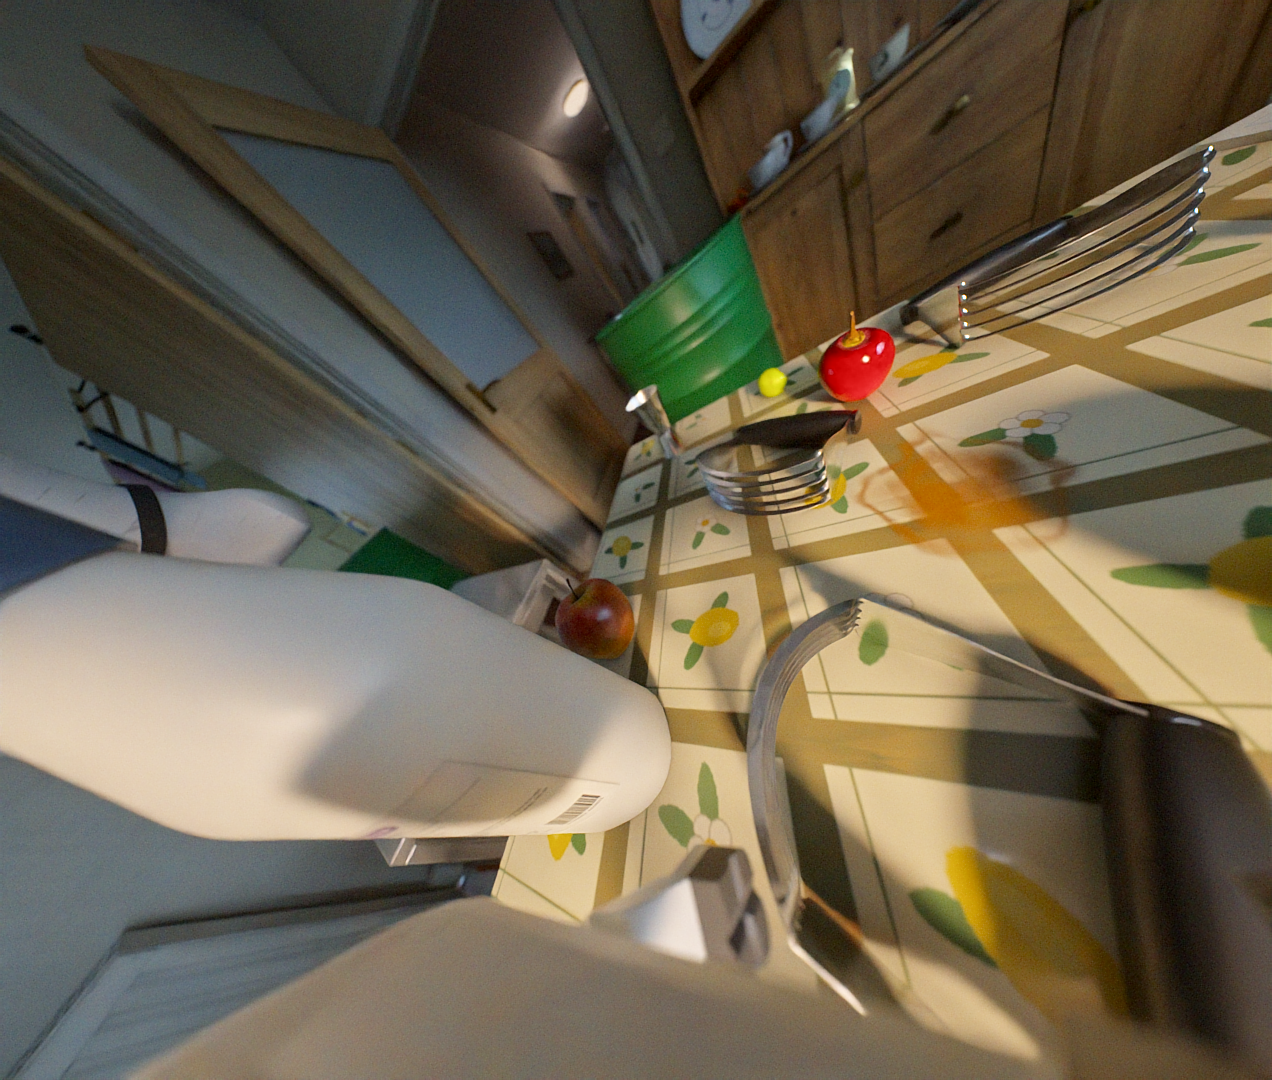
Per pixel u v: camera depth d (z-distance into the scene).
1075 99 0.728
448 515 1.392
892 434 0.212
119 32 0.782
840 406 0.261
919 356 0.243
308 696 0.066
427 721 0.079
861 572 0.164
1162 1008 0.060
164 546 0.300
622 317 0.927
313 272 0.981
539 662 0.116
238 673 0.063
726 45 0.865
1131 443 0.132
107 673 0.056
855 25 0.899
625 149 1.167
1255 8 0.624
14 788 0.443
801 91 0.997
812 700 0.141
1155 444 0.128
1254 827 0.064
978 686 0.114
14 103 0.613
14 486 0.234
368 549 1.237
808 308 1.121
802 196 0.919
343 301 1.030
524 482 1.455
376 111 1.195
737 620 0.189
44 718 0.054
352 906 0.627
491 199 1.990
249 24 1.058
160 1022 0.433
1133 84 0.703
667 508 0.322
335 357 0.945
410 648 0.081
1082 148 0.780
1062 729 0.097
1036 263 0.233
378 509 1.454
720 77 1.002
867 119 0.795
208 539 0.326
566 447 1.620
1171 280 0.166
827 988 0.094
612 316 2.902
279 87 1.076
